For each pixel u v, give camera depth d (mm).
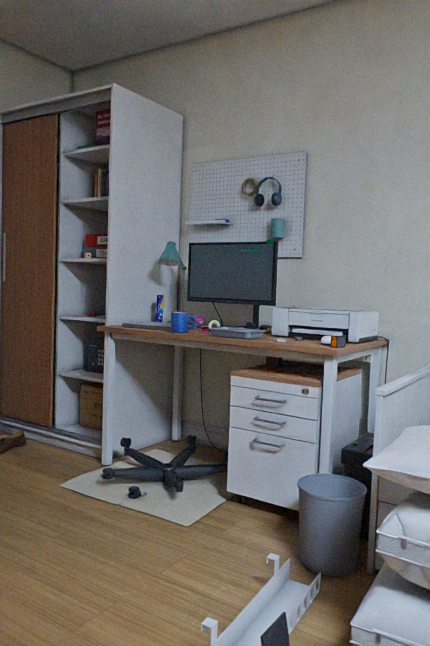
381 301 2720
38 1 2915
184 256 3381
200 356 3316
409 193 2630
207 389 3317
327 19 2828
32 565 1846
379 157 2703
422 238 2603
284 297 3013
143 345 3157
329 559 1837
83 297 3399
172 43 3357
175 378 3336
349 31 2767
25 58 3551
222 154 3205
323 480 2038
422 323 2615
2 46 3408
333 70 2819
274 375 2301
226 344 2426
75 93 2984
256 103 3071
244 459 2358
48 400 3242
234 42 3137
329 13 2821
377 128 2704
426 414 2422
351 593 1746
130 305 3042
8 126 3367
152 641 1476
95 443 2984
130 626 1537
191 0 2845
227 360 3231
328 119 2842
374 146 2715
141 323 2829
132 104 2953
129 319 3043
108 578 1782
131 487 2450
